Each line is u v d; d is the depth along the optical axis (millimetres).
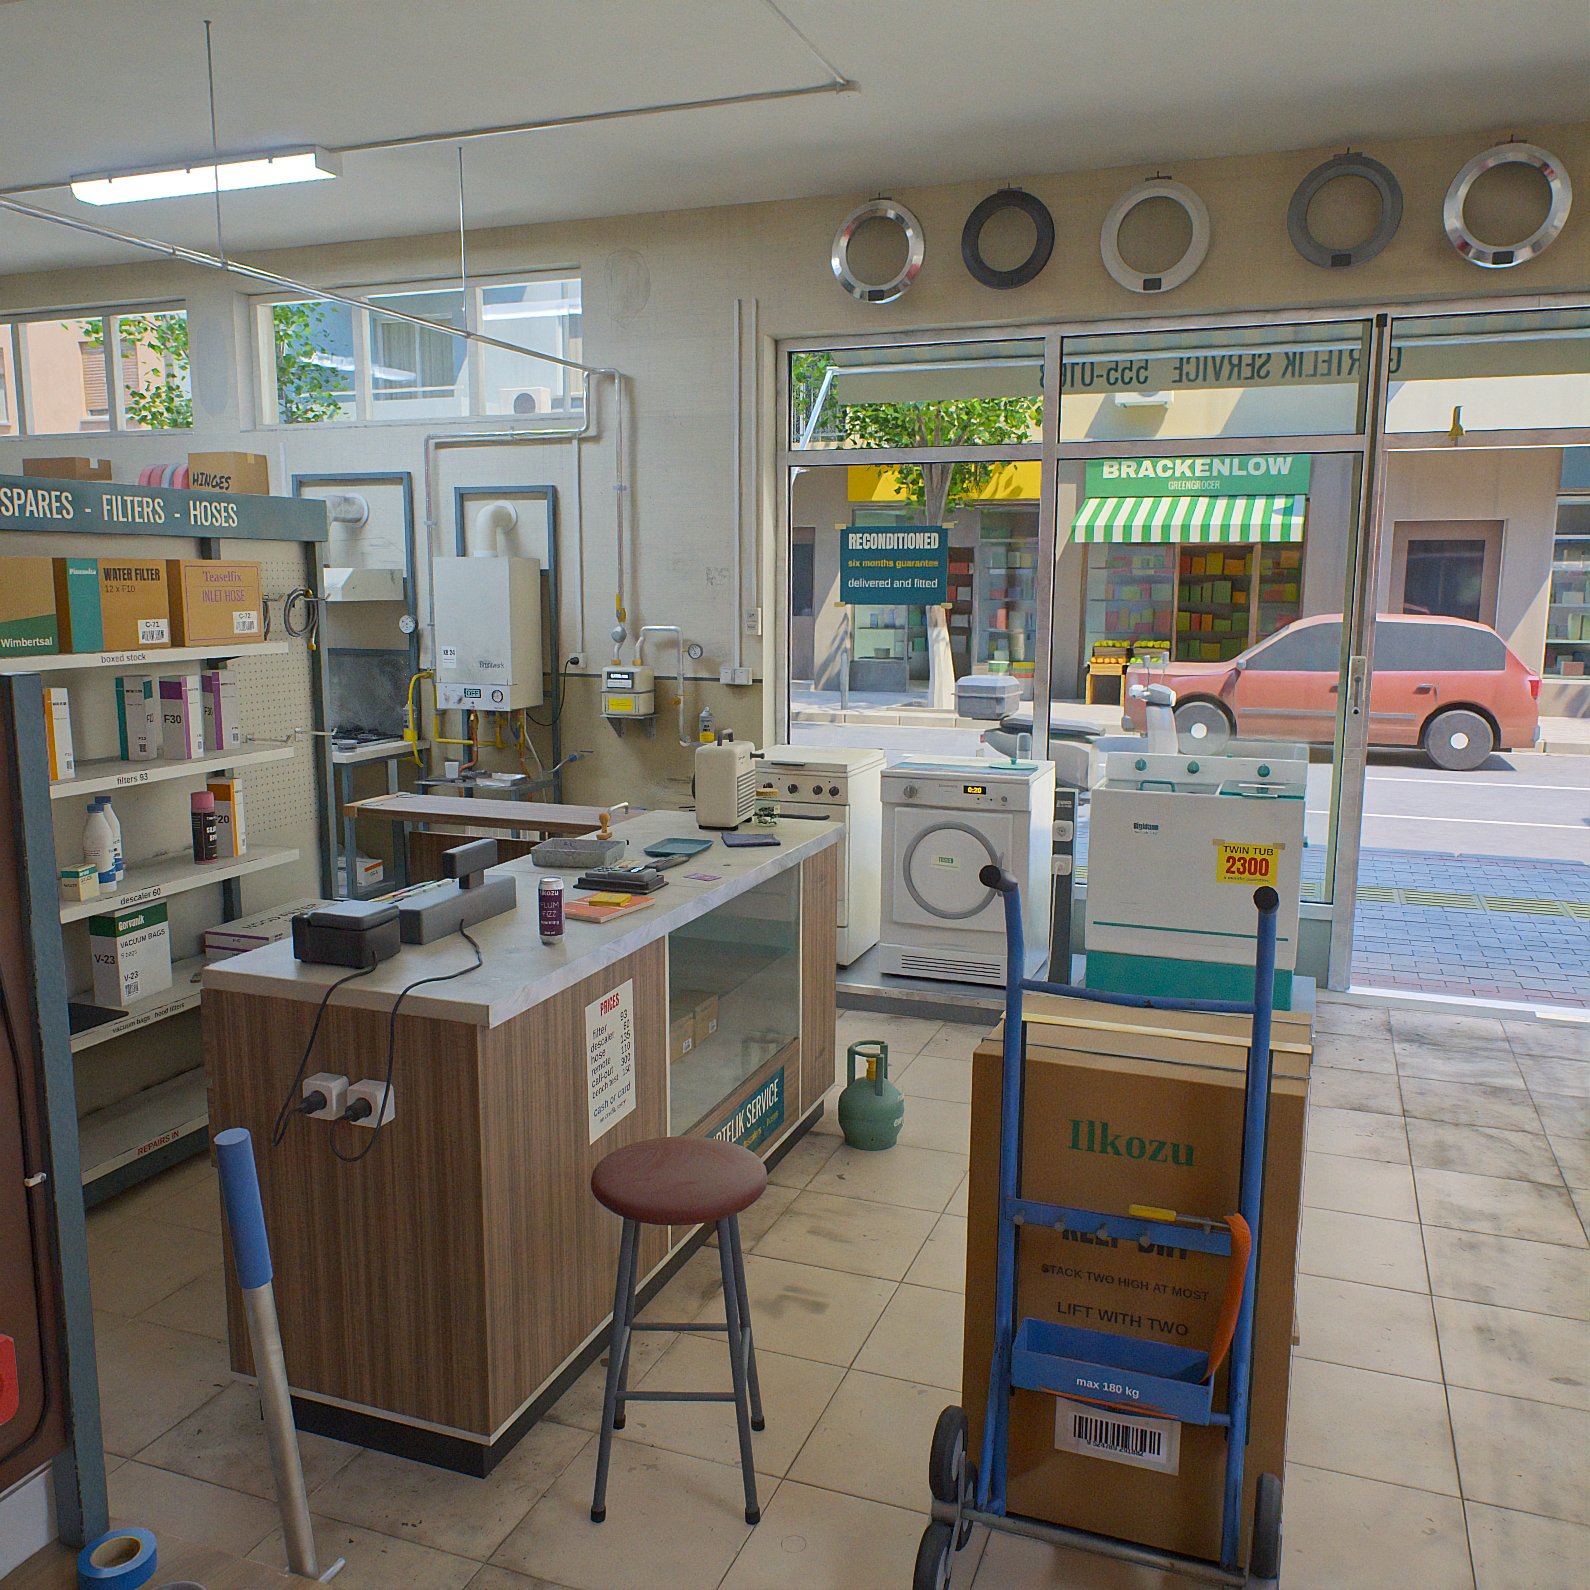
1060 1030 2605
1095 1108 2403
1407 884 7878
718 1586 2386
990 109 4836
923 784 5444
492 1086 2544
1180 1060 2431
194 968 4232
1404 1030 5328
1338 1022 5421
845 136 5139
